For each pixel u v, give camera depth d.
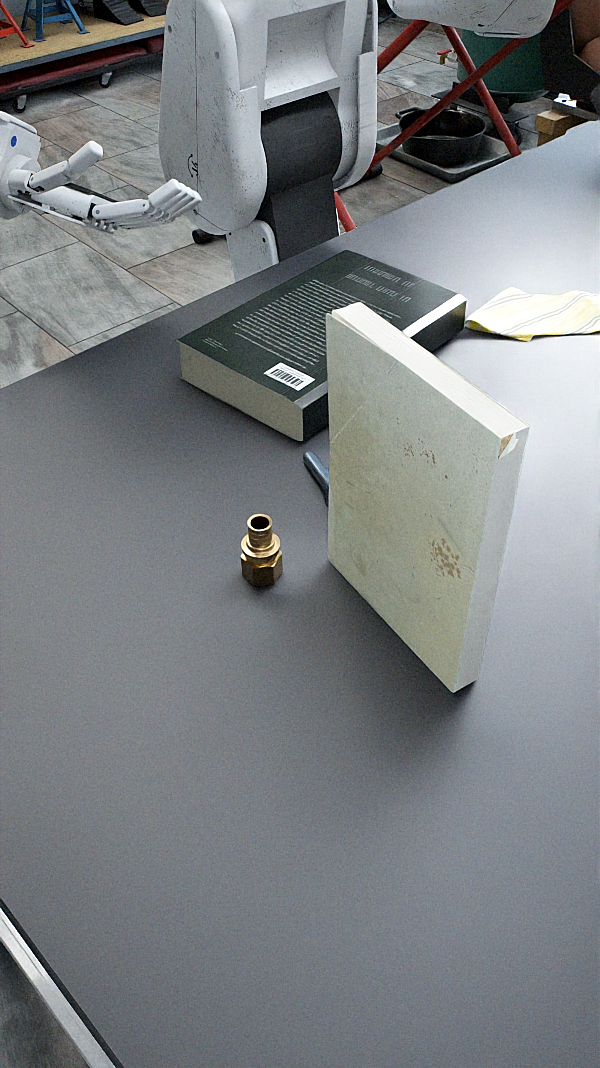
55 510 0.726
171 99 1.000
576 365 0.866
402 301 0.875
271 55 0.972
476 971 0.466
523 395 0.832
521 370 0.861
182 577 0.671
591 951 0.473
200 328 0.842
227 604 0.651
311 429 0.781
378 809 0.534
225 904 0.494
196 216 1.072
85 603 0.654
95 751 0.564
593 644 0.621
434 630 0.581
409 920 0.486
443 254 1.031
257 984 0.463
